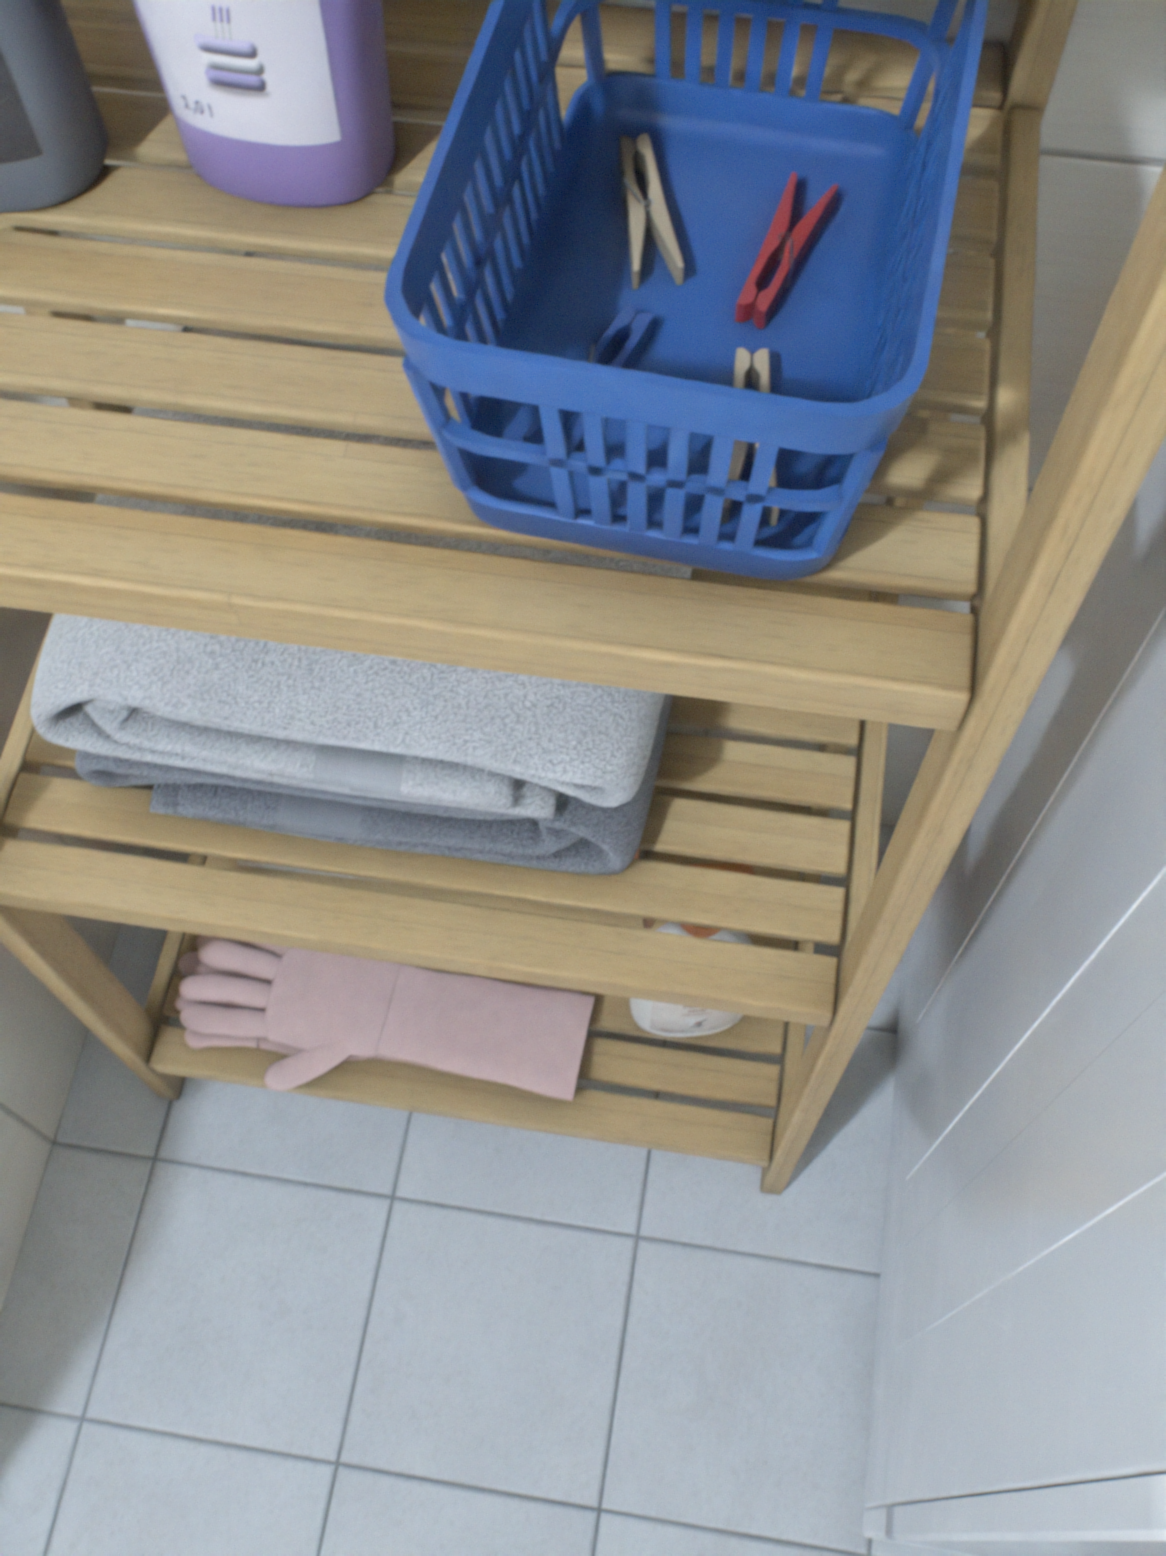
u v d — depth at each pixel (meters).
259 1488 1.159
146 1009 1.218
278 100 0.569
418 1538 1.142
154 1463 1.167
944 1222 0.963
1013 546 0.485
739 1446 1.167
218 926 0.861
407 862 0.873
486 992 1.191
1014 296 0.603
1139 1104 0.600
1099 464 0.401
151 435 0.571
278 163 0.598
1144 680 0.679
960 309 0.592
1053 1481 0.653
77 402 0.938
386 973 1.197
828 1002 0.834
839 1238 1.234
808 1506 1.148
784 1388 1.185
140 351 0.589
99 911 0.878
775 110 0.617
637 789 0.789
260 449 0.567
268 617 0.548
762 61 0.603
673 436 0.461
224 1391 1.189
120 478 0.562
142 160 0.641
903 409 0.442
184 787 0.869
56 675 0.786
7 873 0.874
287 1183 1.259
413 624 0.534
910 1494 0.958
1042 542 0.439
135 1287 1.225
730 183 0.618
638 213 0.598
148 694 0.770
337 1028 1.178
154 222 0.618
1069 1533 0.620
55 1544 1.144
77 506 0.557
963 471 0.558
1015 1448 0.720
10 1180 1.200
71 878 0.872
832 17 0.580
